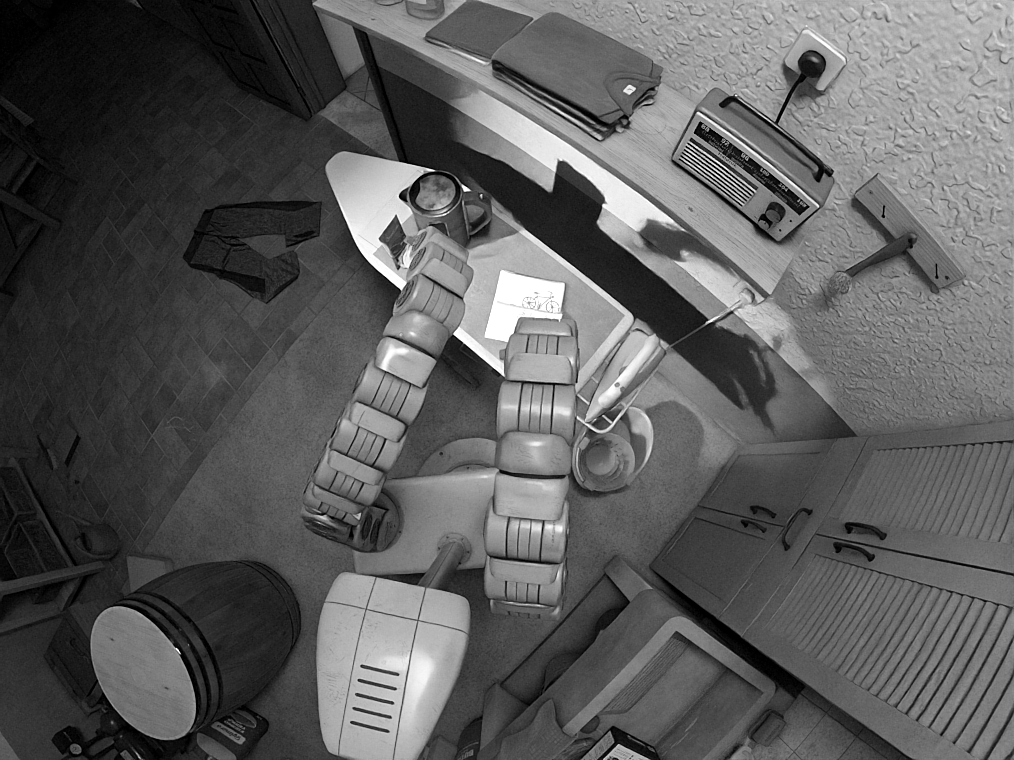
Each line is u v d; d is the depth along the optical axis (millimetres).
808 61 478
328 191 2255
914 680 481
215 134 2350
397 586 488
